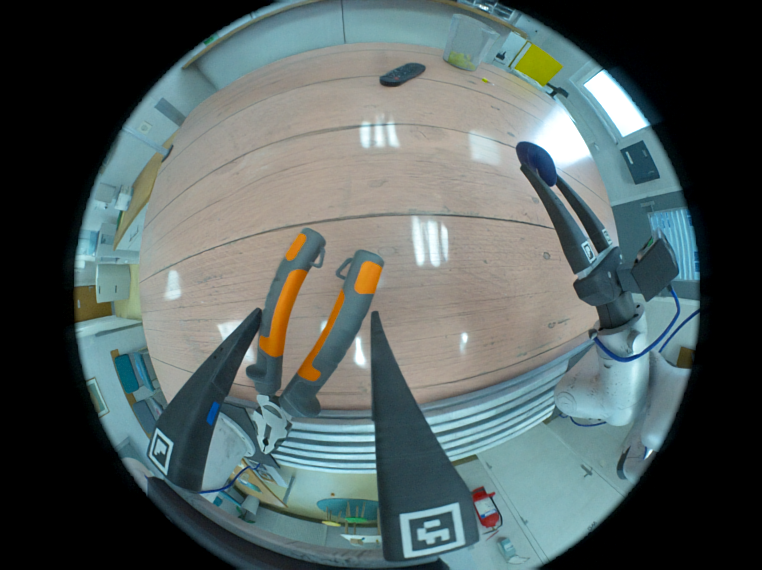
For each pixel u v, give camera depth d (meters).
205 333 0.227
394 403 0.061
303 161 0.221
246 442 0.190
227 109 0.176
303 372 0.094
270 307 0.098
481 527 0.362
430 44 0.233
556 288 0.265
